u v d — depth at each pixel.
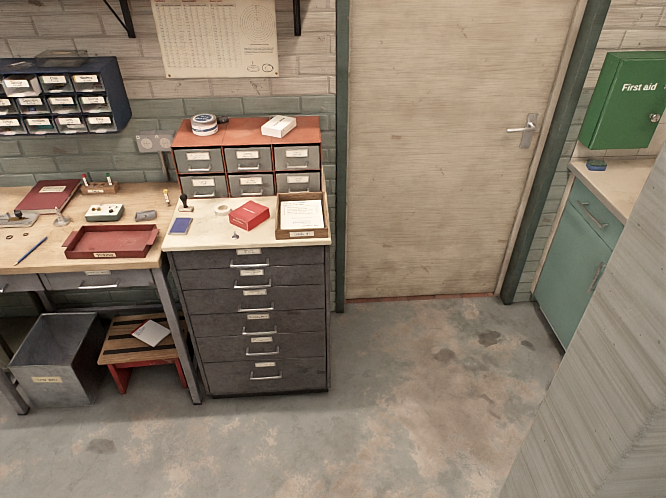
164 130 1.854
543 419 0.276
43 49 1.648
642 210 0.187
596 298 0.220
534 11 1.765
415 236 2.387
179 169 1.670
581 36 1.783
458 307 2.588
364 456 1.909
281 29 1.663
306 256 1.606
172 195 1.876
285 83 1.780
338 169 2.008
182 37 1.653
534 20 1.785
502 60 1.869
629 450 0.204
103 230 1.668
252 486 1.812
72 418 2.043
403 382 2.195
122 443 1.951
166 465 1.878
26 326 2.335
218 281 1.647
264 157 1.665
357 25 1.751
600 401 0.220
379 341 2.393
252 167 1.652
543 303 2.419
